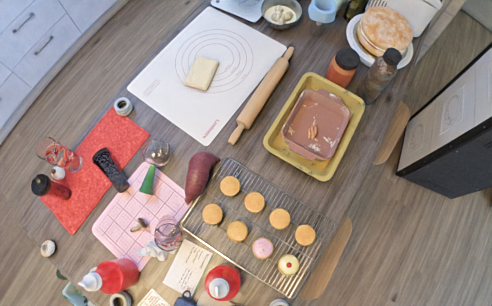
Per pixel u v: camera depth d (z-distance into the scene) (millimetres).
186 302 732
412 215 1730
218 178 890
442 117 1388
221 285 589
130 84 1005
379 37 885
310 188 880
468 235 1670
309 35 1082
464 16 2375
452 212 1729
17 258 1607
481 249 1633
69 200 856
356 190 877
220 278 618
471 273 1581
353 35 982
